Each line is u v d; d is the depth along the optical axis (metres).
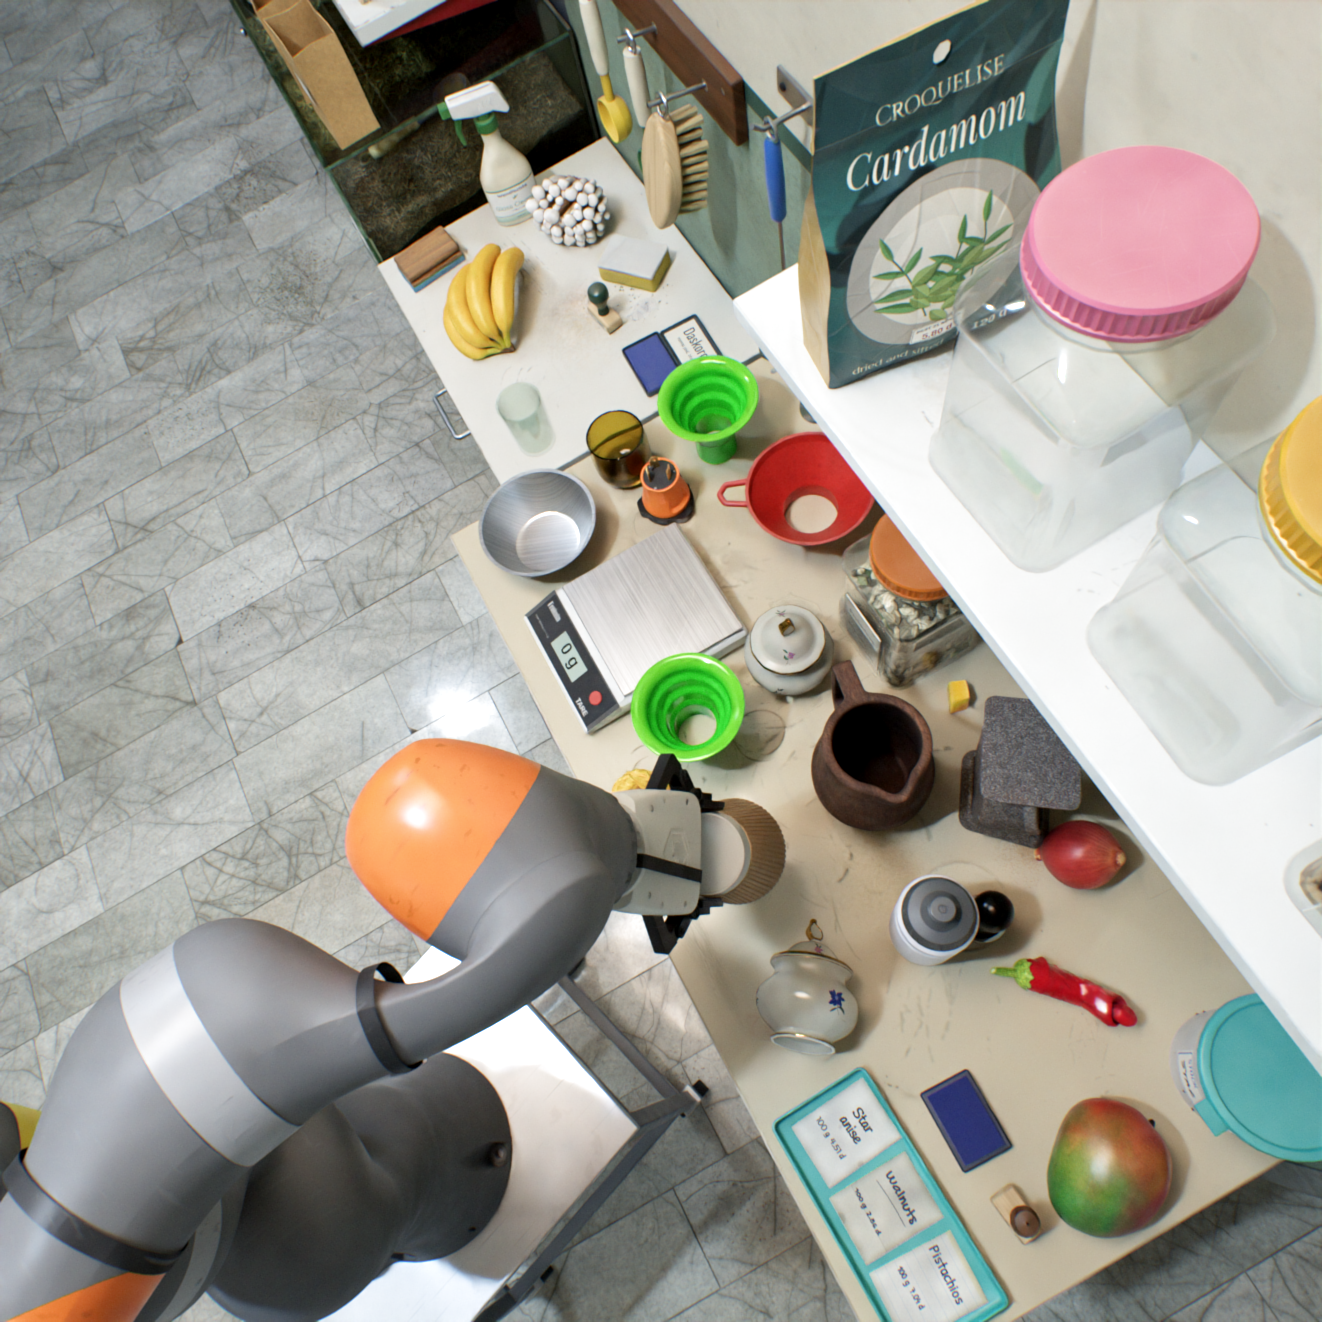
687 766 1.169
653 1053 1.871
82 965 2.152
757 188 1.156
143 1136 0.513
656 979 1.919
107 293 2.903
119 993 0.554
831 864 1.098
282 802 2.204
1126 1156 0.877
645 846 0.735
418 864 0.575
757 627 1.124
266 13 1.396
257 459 2.571
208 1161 0.531
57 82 3.317
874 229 0.606
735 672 1.200
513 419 1.448
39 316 2.921
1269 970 0.547
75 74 3.314
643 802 0.761
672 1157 1.801
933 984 1.035
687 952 1.093
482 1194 1.171
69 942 2.178
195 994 0.538
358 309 2.694
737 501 1.196
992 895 0.967
